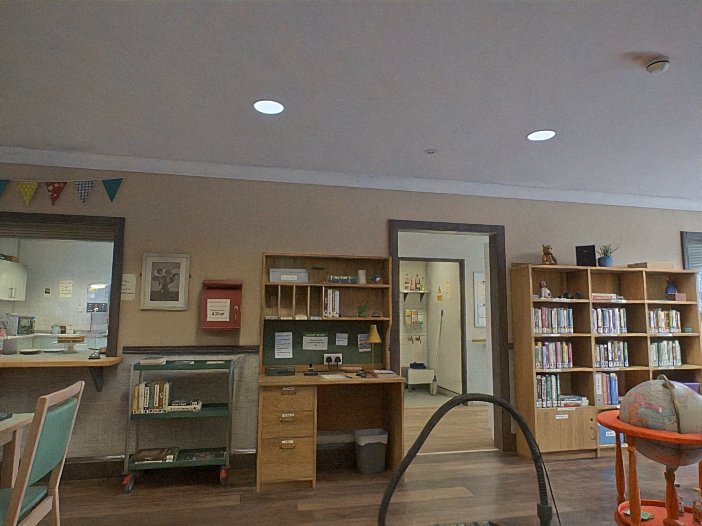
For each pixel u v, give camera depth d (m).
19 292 7.141
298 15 1.919
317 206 4.023
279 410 3.244
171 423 3.572
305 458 3.246
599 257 4.377
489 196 4.408
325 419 3.759
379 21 1.955
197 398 3.633
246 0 1.830
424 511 2.868
